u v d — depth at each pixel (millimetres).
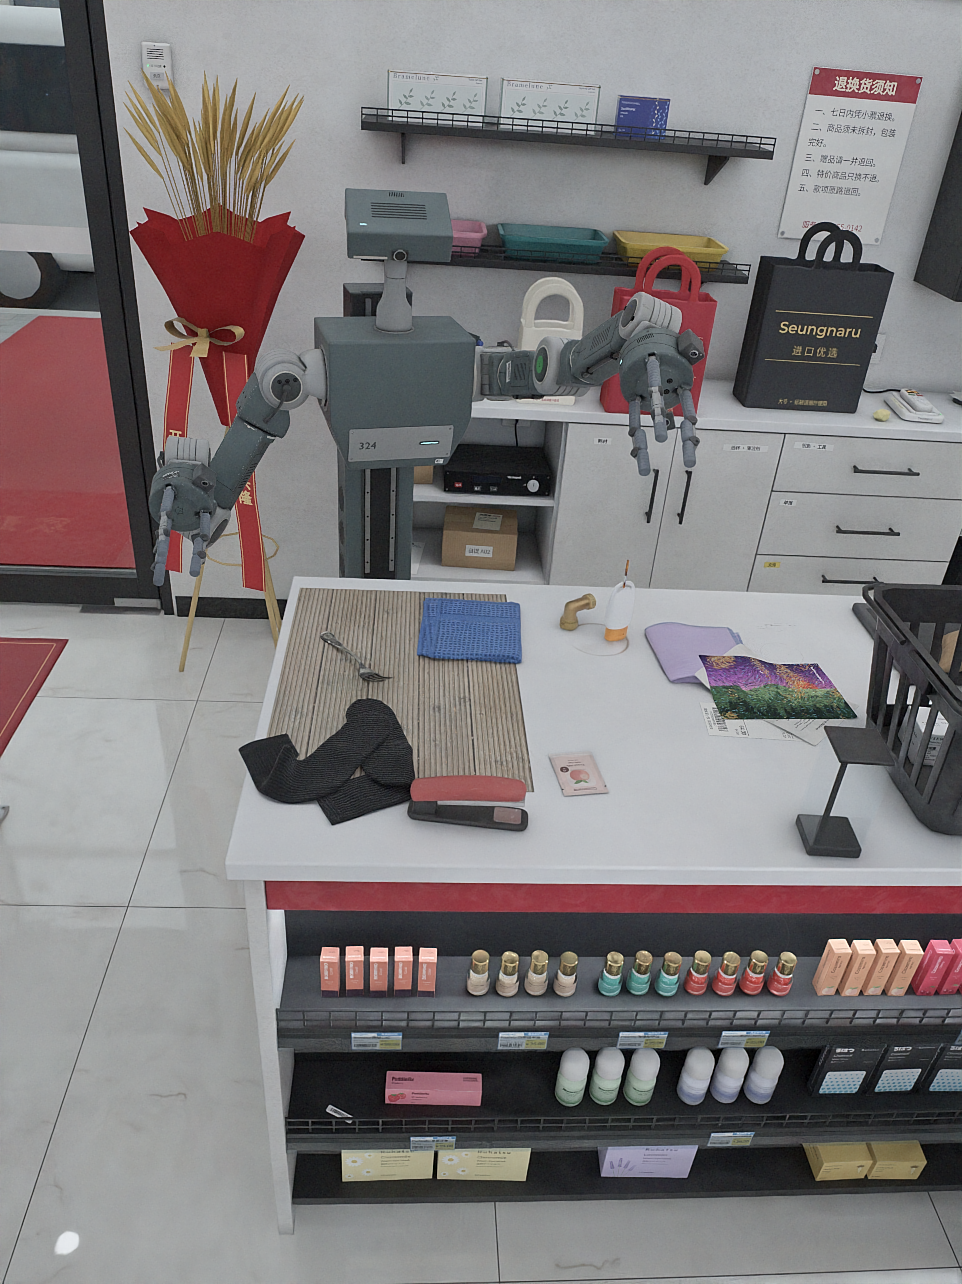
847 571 2841
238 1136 1735
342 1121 1464
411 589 1663
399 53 2384
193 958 2061
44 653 2984
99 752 2612
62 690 2837
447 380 1889
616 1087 1494
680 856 1154
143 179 2509
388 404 1879
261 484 2990
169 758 2611
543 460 2766
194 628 3174
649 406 1335
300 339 2756
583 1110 1506
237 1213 1621
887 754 1102
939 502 2731
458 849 1139
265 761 1243
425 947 1410
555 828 1181
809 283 2485
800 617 1672
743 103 2482
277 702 1360
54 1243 1558
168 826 2392
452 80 2310
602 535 2736
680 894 1196
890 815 1242
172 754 2626
